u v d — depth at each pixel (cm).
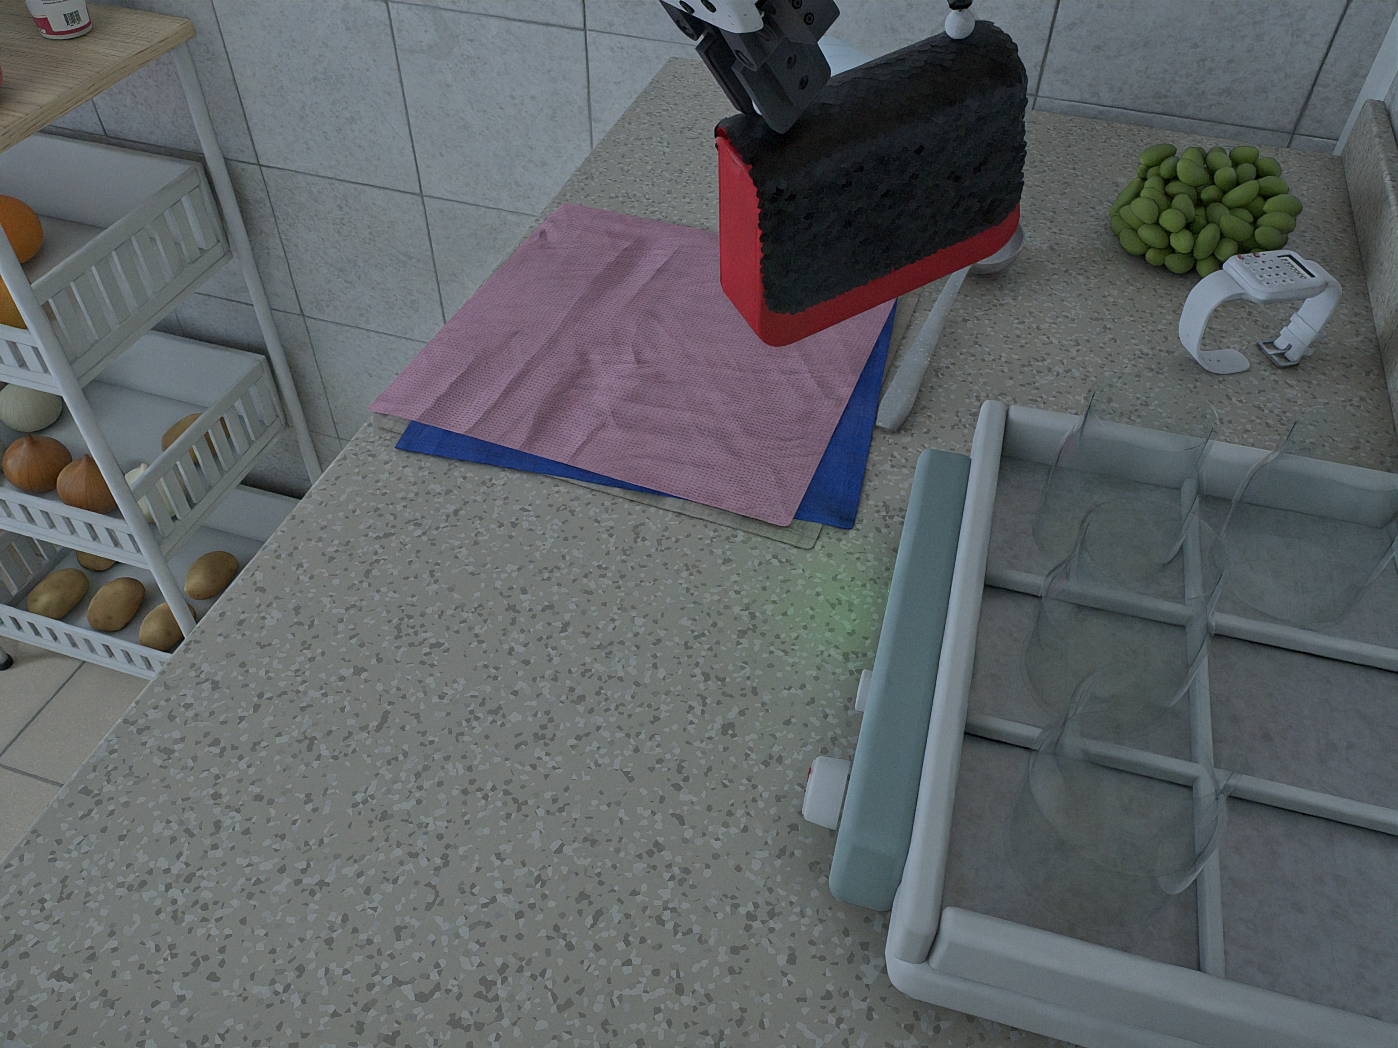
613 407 60.8
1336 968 35.5
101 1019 37.7
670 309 67.6
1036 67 89.0
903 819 37.4
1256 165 73.2
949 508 48.1
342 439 149.4
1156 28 84.3
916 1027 38.0
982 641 44.8
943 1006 37.3
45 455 132.1
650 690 47.8
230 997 38.3
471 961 39.4
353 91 110.6
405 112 110.5
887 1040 37.7
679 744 45.9
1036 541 48.9
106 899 40.8
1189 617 45.0
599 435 59.1
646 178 79.8
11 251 96.3
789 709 47.3
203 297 138.4
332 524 54.6
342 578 52.1
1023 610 46.0
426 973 39.0
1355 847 38.6
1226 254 69.1
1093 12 84.9
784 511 55.3
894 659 42.2
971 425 60.8
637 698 47.5
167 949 39.5
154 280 116.5
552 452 58.1
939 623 43.6
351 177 118.2
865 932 40.4
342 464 57.7
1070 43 86.9
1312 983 35.2
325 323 134.8
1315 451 59.7
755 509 55.4
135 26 107.5
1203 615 44.9
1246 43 83.1
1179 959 35.7
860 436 59.6
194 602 156.8
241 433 136.6
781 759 45.5
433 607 50.9
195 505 131.4
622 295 68.6
